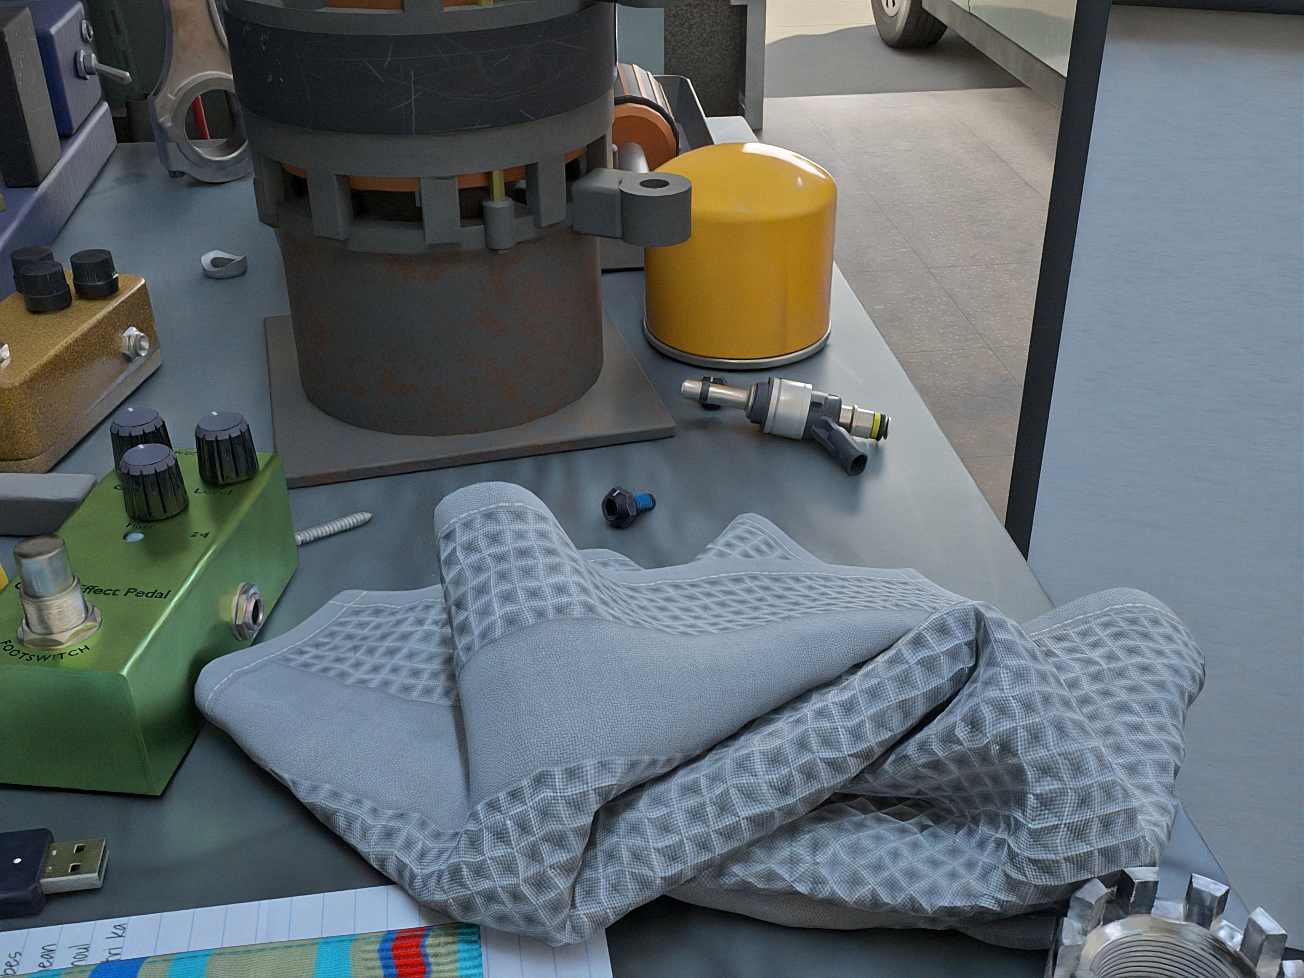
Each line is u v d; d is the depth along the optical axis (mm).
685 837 296
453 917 303
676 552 446
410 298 475
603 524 461
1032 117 3946
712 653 320
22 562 329
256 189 483
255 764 362
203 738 371
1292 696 1130
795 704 337
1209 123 942
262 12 437
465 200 489
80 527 384
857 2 5262
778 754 297
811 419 497
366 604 409
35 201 659
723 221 525
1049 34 3309
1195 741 1178
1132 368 1040
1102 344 1038
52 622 336
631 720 298
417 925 315
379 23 423
